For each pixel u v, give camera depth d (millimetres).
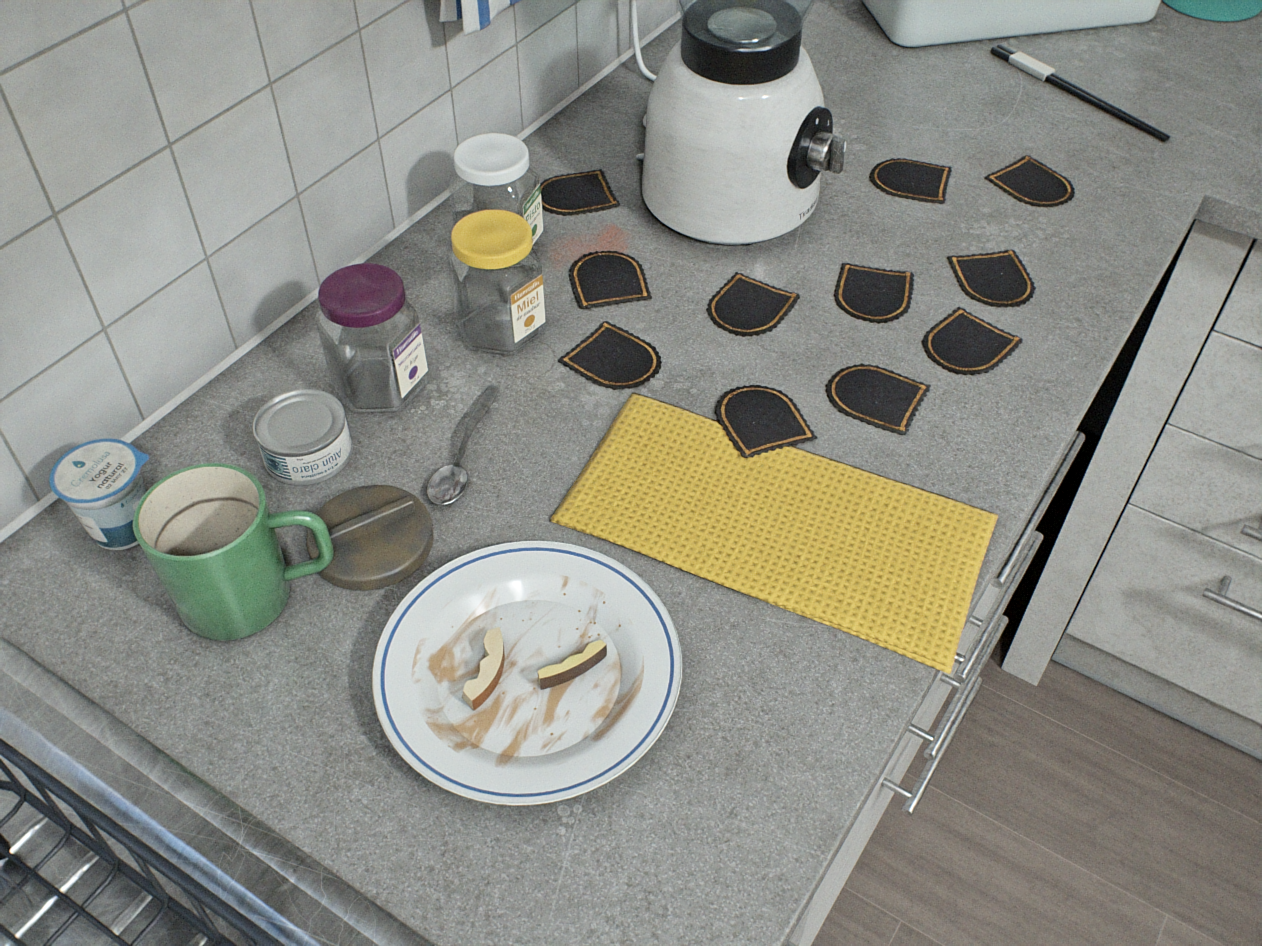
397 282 897
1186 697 1742
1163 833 1658
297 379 970
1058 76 1280
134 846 587
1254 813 1678
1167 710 1779
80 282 824
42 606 817
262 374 974
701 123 1005
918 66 1306
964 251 1084
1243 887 1606
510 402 952
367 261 1074
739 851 699
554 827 709
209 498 796
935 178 1159
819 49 1331
